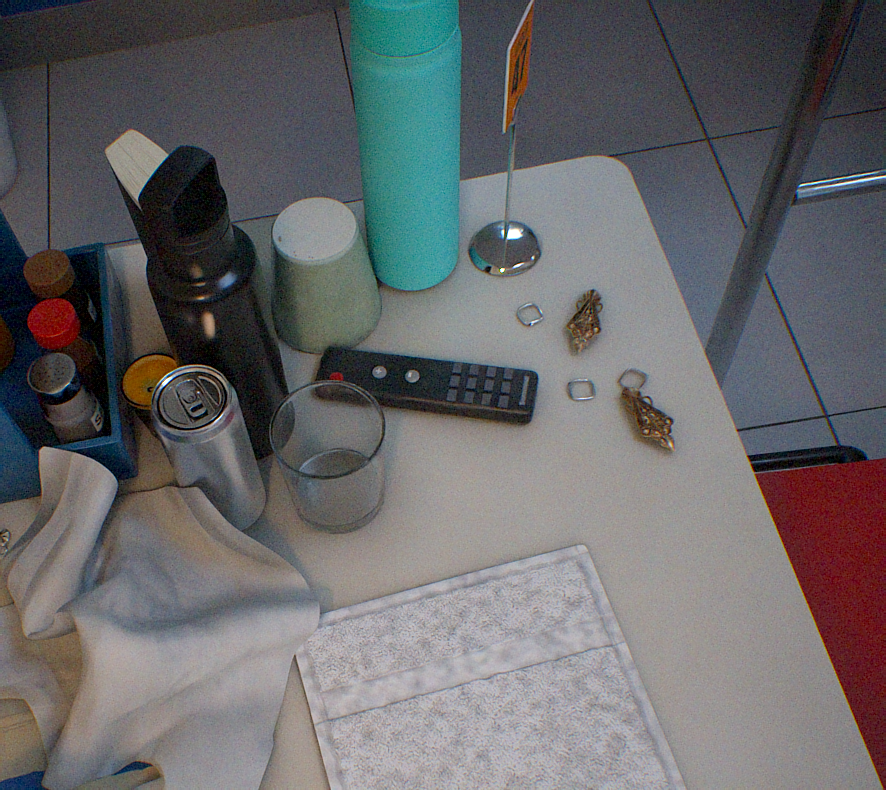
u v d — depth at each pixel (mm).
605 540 777
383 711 733
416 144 762
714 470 793
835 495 1090
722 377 1488
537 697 724
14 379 906
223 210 645
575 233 914
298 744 733
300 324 864
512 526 791
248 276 682
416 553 790
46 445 870
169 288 679
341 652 757
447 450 828
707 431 809
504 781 701
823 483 1098
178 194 620
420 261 868
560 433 823
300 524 814
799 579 1054
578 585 759
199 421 697
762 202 1211
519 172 954
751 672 719
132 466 838
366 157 795
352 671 749
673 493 788
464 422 838
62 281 845
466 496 808
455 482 814
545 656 737
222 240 658
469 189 952
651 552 768
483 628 752
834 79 1057
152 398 706
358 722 731
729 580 751
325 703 740
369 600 777
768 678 716
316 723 734
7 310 943
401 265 874
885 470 1095
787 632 729
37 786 741
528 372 834
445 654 747
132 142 778
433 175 792
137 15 2182
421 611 764
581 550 771
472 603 762
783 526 1082
